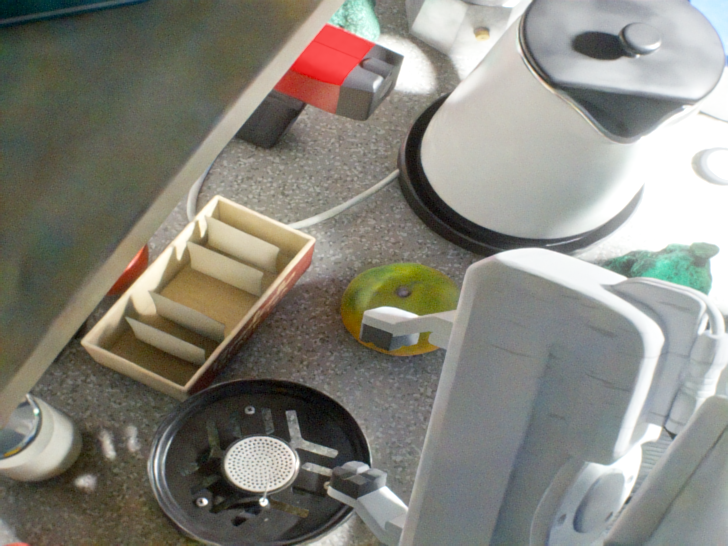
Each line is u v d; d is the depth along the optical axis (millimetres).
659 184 767
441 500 372
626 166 596
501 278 338
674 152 781
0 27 278
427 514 378
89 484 628
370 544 631
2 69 275
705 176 770
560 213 653
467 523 367
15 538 609
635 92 537
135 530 619
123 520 621
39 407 530
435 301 637
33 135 268
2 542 607
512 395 344
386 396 673
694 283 651
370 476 420
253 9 293
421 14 774
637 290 323
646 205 758
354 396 671
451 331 358
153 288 662
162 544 617
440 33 779
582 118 537
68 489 625
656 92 537
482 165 633
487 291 342
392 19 806
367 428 663
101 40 283
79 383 654
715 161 776
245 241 646
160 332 605
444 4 748
